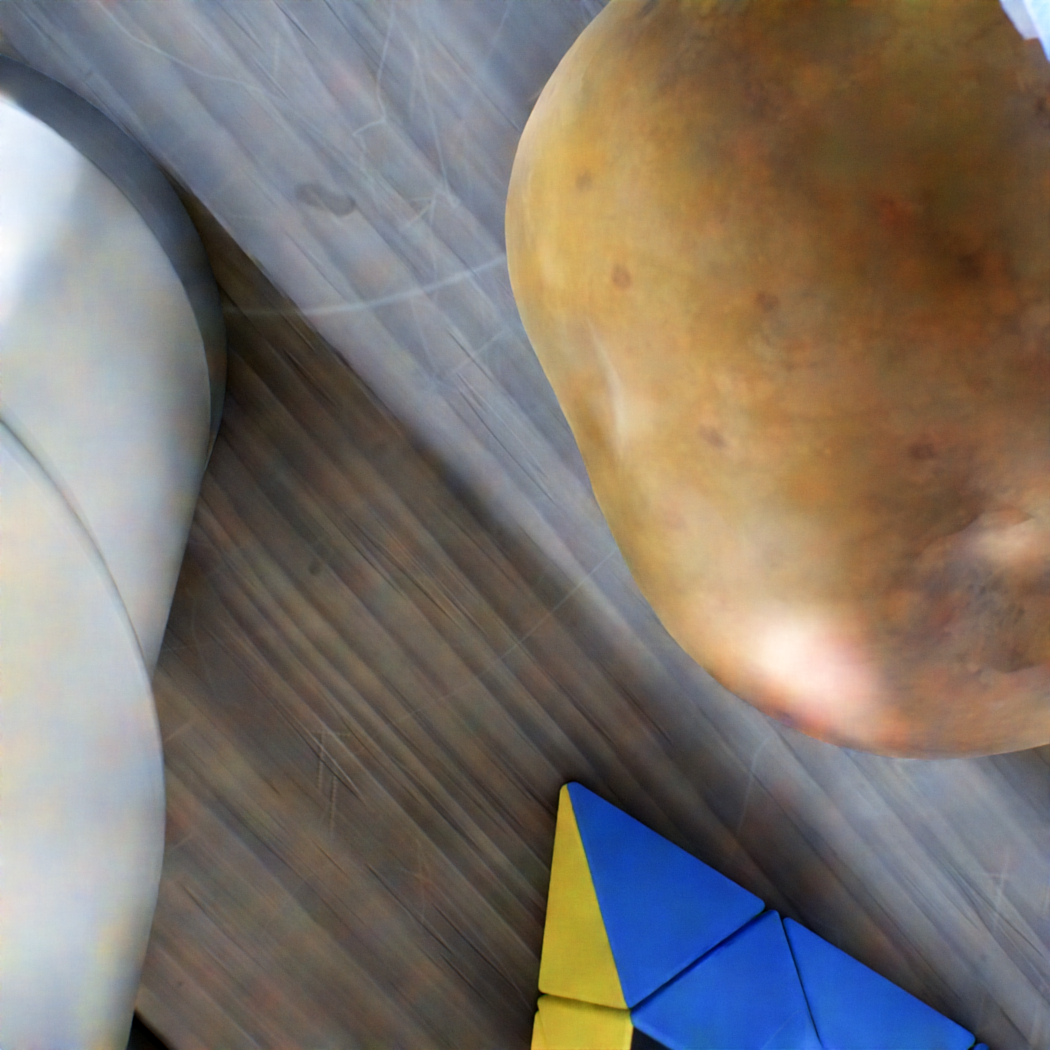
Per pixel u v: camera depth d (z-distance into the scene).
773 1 0.218
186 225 0.282
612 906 0.303
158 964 0.326
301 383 0.294
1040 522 0.226
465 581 0.303
